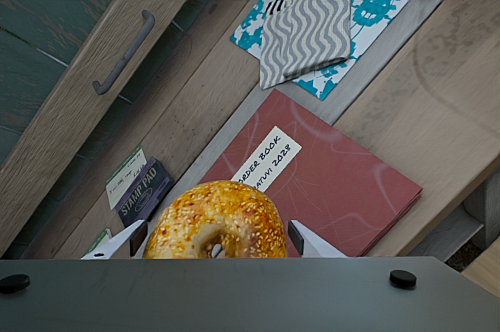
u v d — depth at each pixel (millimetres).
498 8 311
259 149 407
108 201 601
